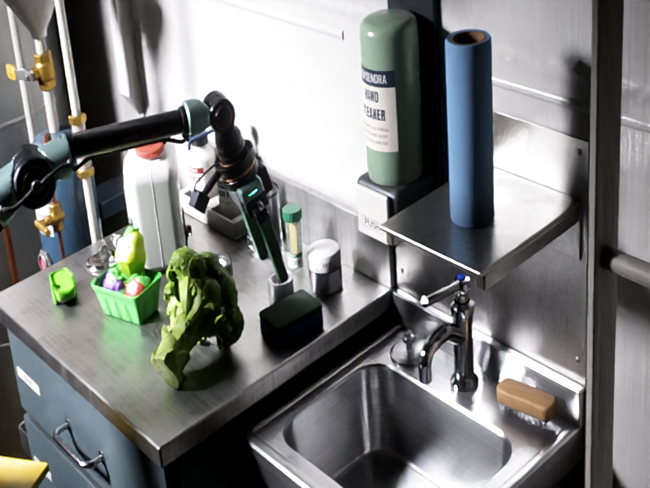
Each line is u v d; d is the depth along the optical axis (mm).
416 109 1602
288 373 1699
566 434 1551
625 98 1365
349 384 1736
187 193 2162
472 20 1534
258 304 1839
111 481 1767
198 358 1724
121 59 2289
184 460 1591
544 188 1501
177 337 1651
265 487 1621
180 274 1685
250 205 1682
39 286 1977
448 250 1390
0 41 2235
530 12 1448
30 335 1844
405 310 1810
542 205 1461
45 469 1697
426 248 1403
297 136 1947
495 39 1510
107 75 2469
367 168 1660
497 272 1362
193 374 1689
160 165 1891
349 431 1751
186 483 1603
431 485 1704
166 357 1629
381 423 1774
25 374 1958
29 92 2236
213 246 2028
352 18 1739
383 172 1622
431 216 1471
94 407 1699
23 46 2281
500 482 1487
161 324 1821
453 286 1606
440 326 1614
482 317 1684
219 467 1643
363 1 1707
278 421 1655
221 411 1615
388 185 1627
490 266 1347
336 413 1725
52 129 2160
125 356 1753
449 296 1733
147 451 1580
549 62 1445
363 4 1709
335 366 1754
